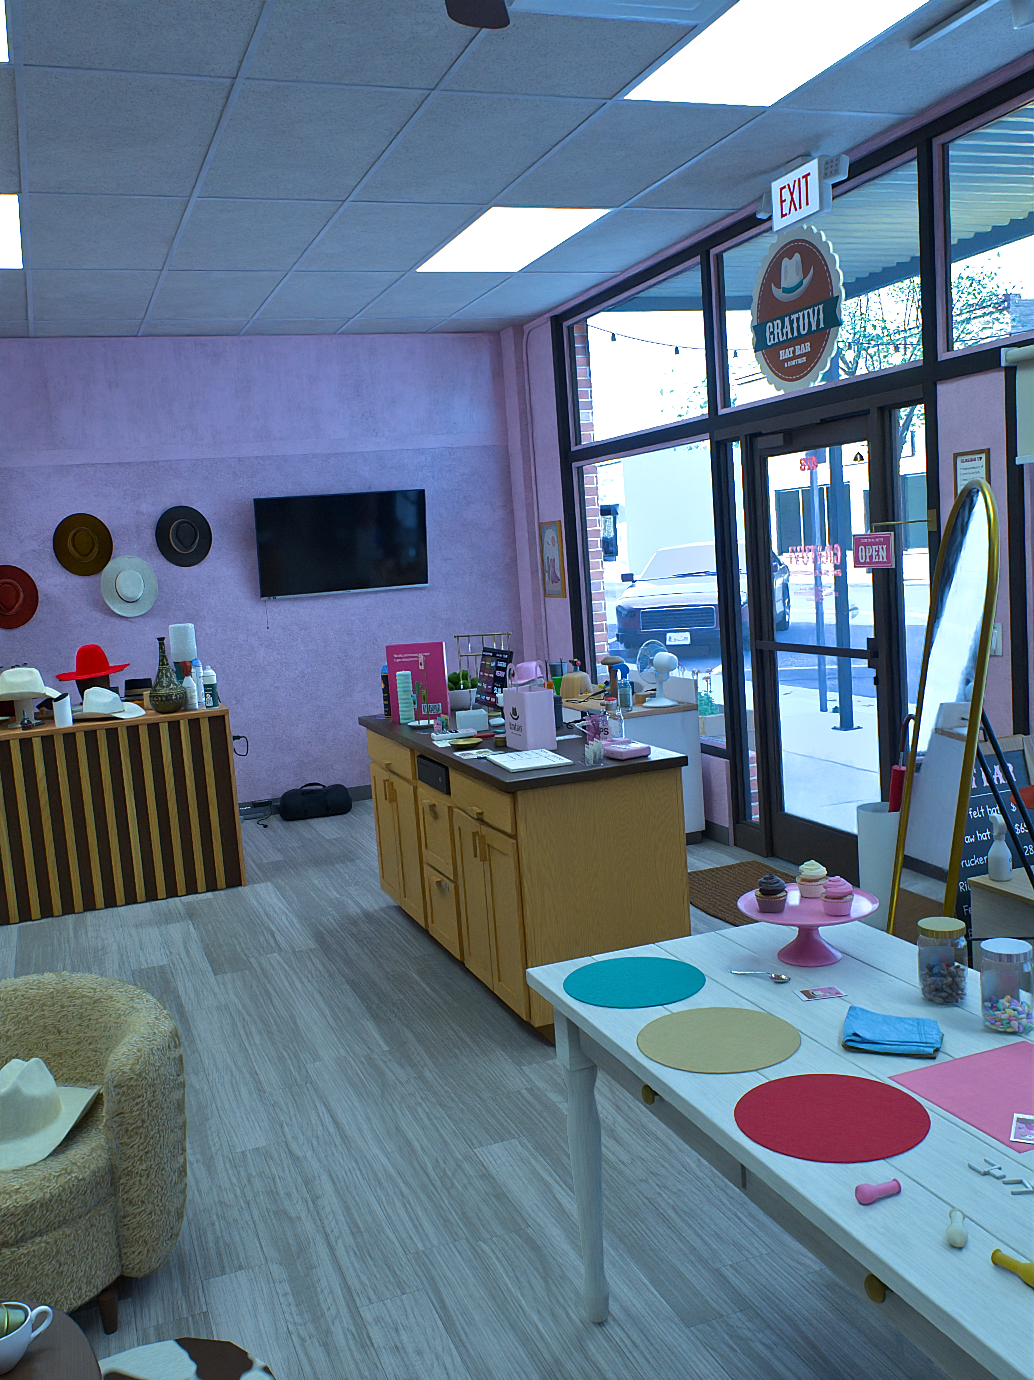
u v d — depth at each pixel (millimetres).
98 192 4700
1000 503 4411
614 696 6631
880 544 4800
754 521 5935
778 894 2494
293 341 7933
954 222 7446
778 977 2428
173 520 7763
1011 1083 1924
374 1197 3194
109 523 7644
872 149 4786
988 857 3992
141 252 5622
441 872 4817
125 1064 2693
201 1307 2783
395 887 5519
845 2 3491
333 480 8102
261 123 4091
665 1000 2357
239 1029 4414
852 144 4817
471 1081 3838
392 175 4753
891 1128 1804
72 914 6086
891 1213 1593
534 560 8395
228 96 3837
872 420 4990
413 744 4850
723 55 3805
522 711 4366
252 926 5650
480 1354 2547
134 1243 2739
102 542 7632
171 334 7624
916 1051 2029
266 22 3325
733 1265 2786
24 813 5956
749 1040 2146
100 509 7619
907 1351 2463
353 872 6474
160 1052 2767
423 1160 3366
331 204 5080
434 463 8327
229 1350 2615
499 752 4422
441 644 5369
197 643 7892
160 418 7692
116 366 7578
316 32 3421
